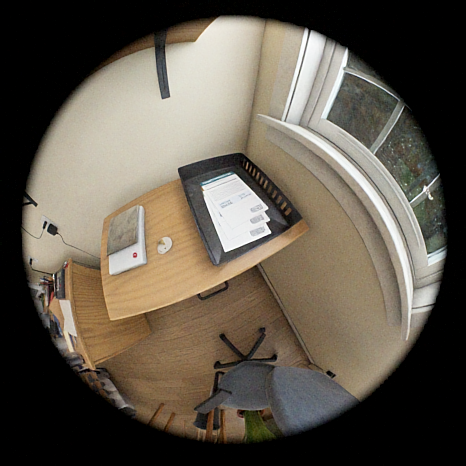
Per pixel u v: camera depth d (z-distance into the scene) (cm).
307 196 31.0
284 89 14.3
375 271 14.1
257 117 26.0
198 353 62.4
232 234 29.3
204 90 18.2
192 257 26.5
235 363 53.1
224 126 33.7
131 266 21.4
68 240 19.8
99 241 39.5
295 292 57.8
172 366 49.9
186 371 49.6
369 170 13.6
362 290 18.0
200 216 31.2
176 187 36.3
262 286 96.0
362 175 15.4
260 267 96.9
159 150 30.0
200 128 30.6
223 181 37.7
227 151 45.4
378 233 12.3
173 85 12.8
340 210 22.0
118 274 21.4
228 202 33.6
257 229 30.6
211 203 33.2
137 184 35.2
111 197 30.3
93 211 26.8
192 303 84.7
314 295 41.8
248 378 27.3
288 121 23.0
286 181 36.5
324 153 16.4
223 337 69.1
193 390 36.3
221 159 37.3
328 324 33.7
